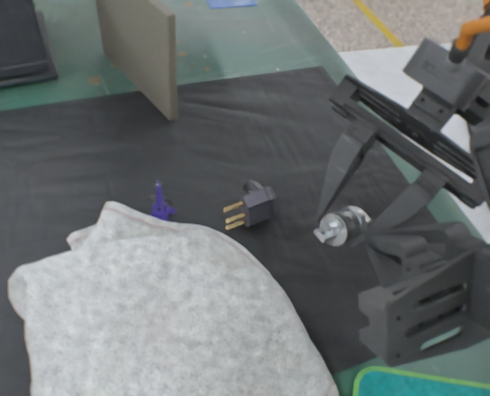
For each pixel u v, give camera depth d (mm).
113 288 340
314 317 385
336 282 409
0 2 441
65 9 643
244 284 372
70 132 490
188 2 691
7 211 418
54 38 597
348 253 431
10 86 528
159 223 418
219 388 306
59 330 309
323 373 341
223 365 319
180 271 361
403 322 241
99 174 458
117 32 521
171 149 491
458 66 264
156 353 307
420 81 284
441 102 339
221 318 342
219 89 564
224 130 518
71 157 468
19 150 466
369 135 373
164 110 512
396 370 362
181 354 309
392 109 371
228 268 383
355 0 2329
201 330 331
